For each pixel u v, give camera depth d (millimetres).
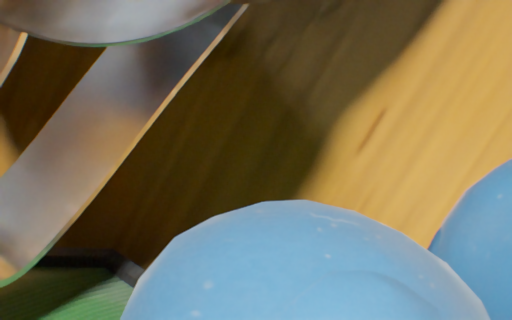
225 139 279
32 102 302
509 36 246
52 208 235
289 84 270
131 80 242
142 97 240
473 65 250
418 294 70
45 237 233
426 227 259
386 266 70
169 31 186
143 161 289
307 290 68
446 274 73
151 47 244
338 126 266
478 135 252
